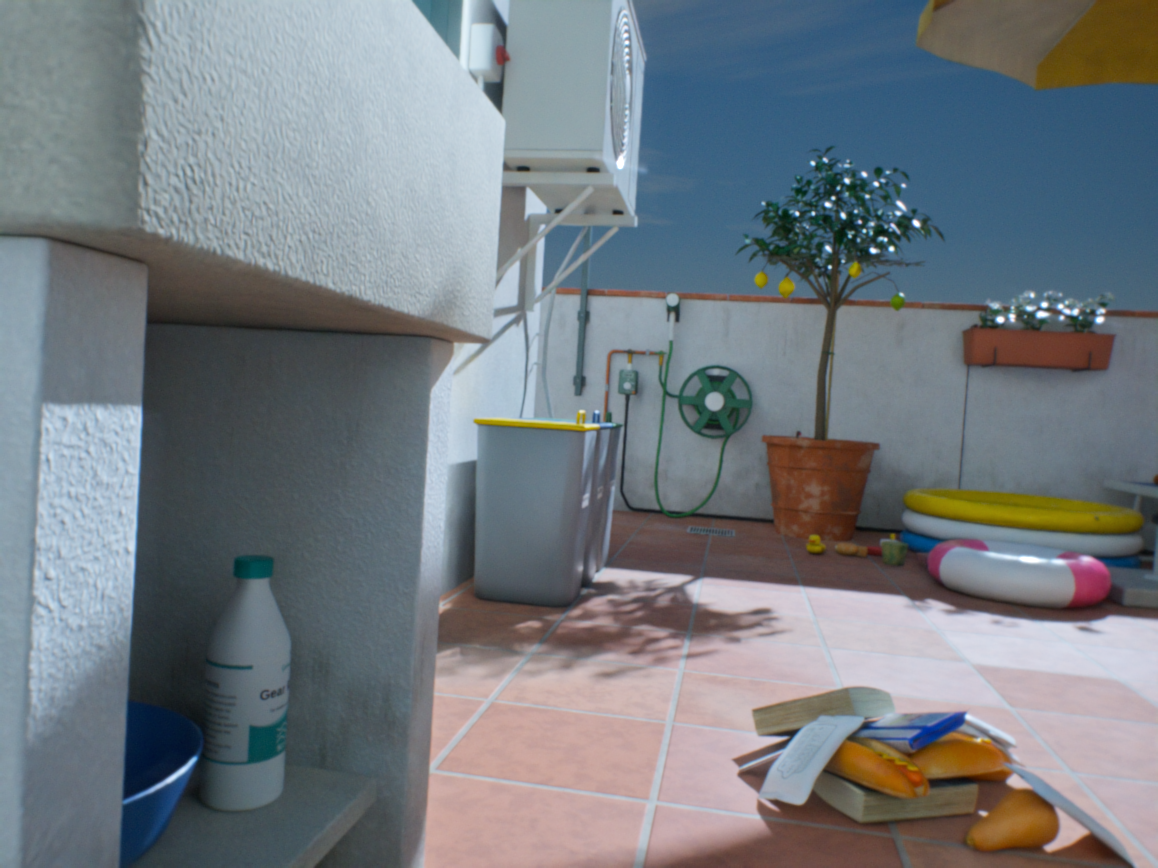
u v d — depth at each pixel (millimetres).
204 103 413
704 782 1211
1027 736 1477
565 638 1913
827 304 3849
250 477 895
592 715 1446
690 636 1997
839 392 4174
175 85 391
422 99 680
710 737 1381
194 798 804
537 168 2381
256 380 892
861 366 4154
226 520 901
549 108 2265
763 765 1283
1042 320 3880
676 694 1581
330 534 881
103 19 357
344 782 857
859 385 4158
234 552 900
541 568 2194
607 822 1077
